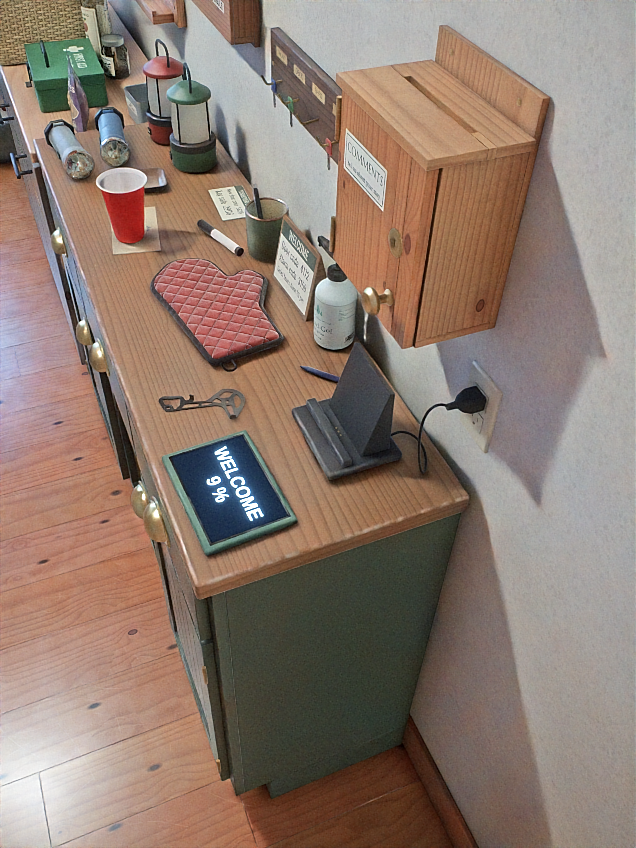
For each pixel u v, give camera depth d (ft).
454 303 3.040
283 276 4.746
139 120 6.668
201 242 5.143
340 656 4.425
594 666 3.215
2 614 6.508
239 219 5.352
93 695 6.046
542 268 2.842
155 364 4.297
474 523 3.892
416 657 4.860
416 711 5.506
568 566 3.199
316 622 4.040
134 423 4.049
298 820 5.462
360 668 4.642
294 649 4.147
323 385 4.219
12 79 7.368
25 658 6.242
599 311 2.615
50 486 7.470
